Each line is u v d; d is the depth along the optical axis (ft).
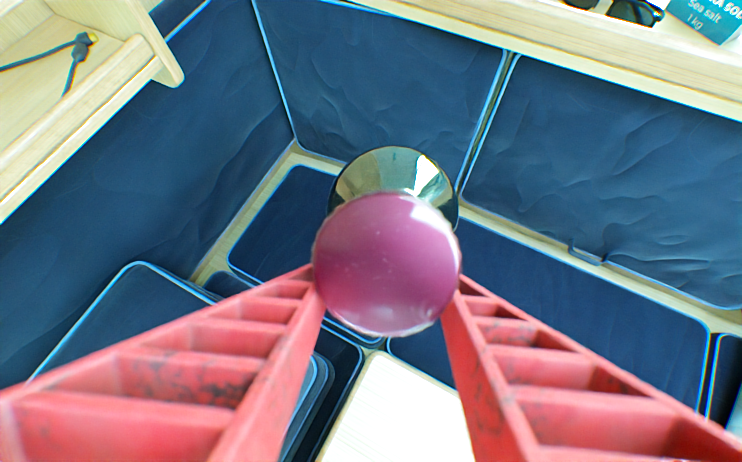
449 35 1.821
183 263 2.699
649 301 2.749
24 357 1.866
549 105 1.900
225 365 0.174
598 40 1.457
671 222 2.127
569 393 0.169
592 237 2.591
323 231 0.247
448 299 0.246
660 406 0.165
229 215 2.981
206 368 0.175
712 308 2.954
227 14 2.098
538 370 0.202
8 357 1.789
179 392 0.180
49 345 1.970
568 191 2.338
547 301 2.765
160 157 2.087
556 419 0.167
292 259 3.002
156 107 1.934
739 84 1.348
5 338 1.735
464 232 3.055
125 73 1.345
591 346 2.609
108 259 2.076
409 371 1.696
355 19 1.953
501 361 0.202
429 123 2.395
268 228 3.138
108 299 1.852
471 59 1.881
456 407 1.624
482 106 2.141
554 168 2.243
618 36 1.411
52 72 1.417
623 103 1.706
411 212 0.239
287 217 3.172
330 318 2.819
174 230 2.452
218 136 2.453
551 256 2.950
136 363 0.177
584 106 1.808
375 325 0.254
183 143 2.200
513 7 1.511
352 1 1.867
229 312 0.241
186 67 1.996
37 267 1.731
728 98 1.405
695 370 2.536
